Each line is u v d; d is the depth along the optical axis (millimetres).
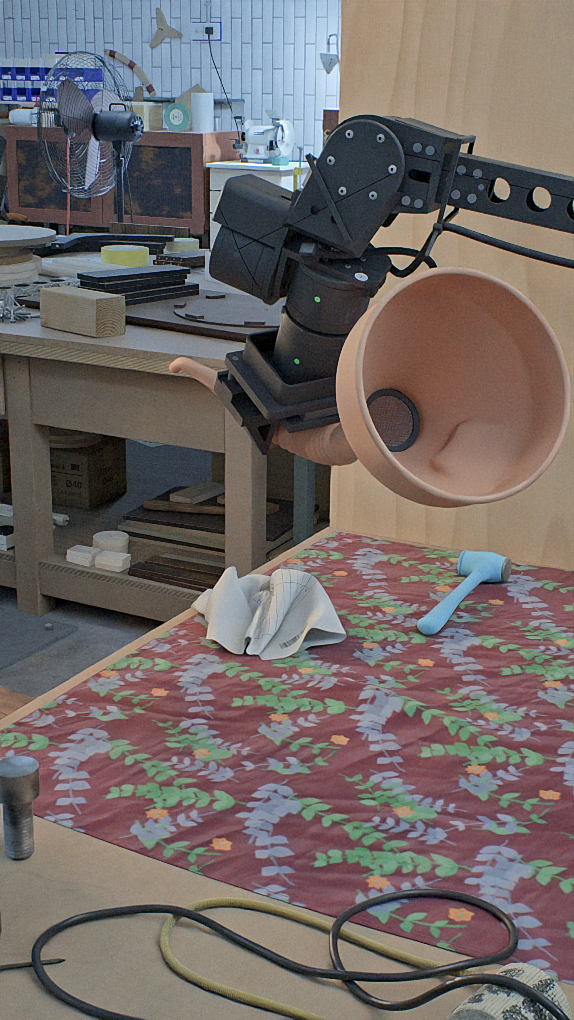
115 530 3692
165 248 4790
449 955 849
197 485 3801
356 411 851
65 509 3862
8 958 842
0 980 822
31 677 3163
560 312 1443
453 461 928
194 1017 792
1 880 922
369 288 960
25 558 3475
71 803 1017
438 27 1428
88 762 1077
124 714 1157
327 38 7485
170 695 1193
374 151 908
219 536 3501
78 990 814
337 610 1384
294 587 1307
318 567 1503
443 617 1330
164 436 3181
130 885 918
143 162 7748
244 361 1030
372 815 1005
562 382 895
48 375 3296
